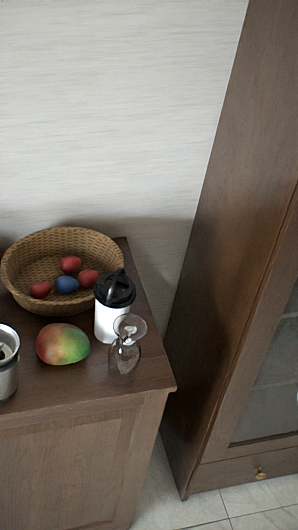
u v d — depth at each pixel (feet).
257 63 6.050
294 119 5.615
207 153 7.187
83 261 7.345
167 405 9.198
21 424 6.577
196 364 8.112
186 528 8.957
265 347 7.060
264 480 9.424
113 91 6.424
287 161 5.785
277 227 6.057
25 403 6.419
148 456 7.550
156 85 6.490
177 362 8.675
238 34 6.332
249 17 6.085
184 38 6.229
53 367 6.651
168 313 8.795
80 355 6.559
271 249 6.197
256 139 6.218
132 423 7.081
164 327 8.967
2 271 6.851
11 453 6.879
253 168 6.329
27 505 7.654
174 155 7.102
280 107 5.788
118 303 6.432
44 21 5.812
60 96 6.327
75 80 6.254
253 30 6.048
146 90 6.501
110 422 6.925
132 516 8.435
